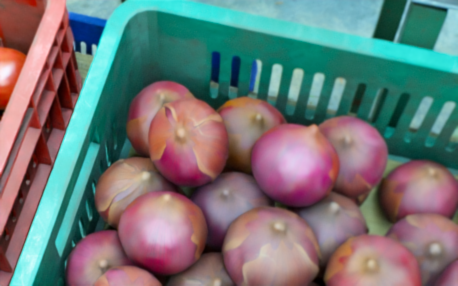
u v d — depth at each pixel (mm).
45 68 765
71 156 705
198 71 822
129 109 772
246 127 733
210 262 696
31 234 680
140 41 796
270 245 645
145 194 700
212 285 675
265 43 750
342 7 1854
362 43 724
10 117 725
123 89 811
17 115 725
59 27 780
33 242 678
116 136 833
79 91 882
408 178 786
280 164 676
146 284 652
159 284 664
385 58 717
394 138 821
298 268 648
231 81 1342
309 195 681
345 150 719
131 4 760
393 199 789
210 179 709
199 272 690
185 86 854
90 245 710
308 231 662
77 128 715
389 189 794
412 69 719
